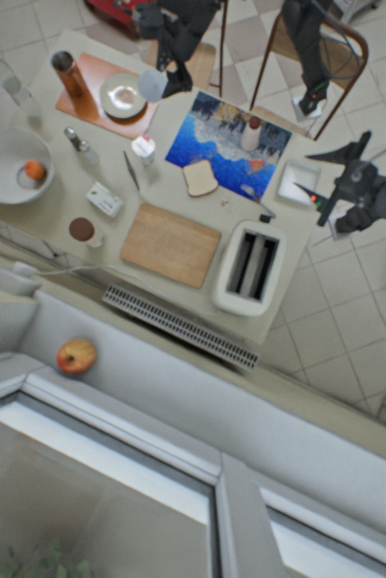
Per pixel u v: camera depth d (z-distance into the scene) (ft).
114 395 1.899
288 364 5.098
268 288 2.151
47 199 2.829
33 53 5.601
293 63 5.675
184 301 2.753
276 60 5.675
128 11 1.436
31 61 5.584
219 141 2.903
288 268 2.803
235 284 2.382
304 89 5.624
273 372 4.759
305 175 2.889
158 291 2.743
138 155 2.890
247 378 2.948
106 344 1.930
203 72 4.005
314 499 1.856
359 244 5.336
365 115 5.592
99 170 2.867
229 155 2.887
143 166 2.879
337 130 5.552
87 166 2.869
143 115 2.918
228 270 2.159
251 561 1.016
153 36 1.551
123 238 2.804
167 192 2.857
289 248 2.822
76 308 1.965
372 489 1.869
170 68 4.002
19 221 2.803
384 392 5.078
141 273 2.773
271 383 3.423
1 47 5.602
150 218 2.767
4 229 5.249
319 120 5.566
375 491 1.868
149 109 2.926
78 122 2.913
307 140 2.937
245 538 1.114
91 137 2.900
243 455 1.875
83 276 5.188
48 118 2.912
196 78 3.994
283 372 5.080
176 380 1.915
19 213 2.810
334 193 1.513
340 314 5.201
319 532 1.669
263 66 3.439
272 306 2.763
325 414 3.047
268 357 5.104
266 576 0.983
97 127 2.912
